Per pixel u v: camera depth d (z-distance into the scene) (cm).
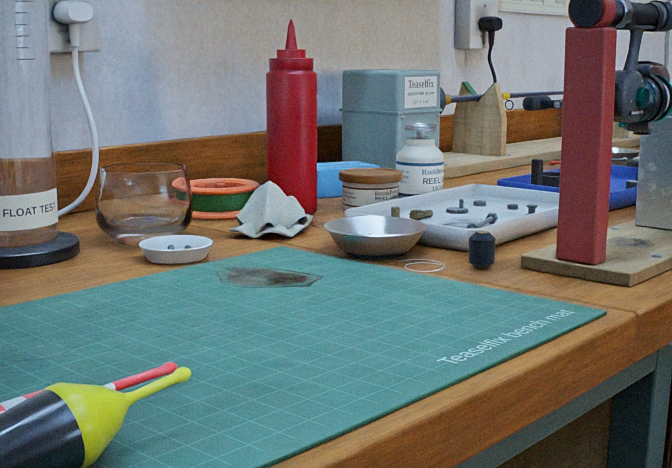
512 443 62.7
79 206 104.8
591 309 65.2
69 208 101.0
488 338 58.8
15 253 78.7
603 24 71.0
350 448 43.5
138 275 76.2
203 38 116.9
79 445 38.5
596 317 63.8
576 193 74.1
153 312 64.6
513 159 142.8
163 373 49.8
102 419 39.4
